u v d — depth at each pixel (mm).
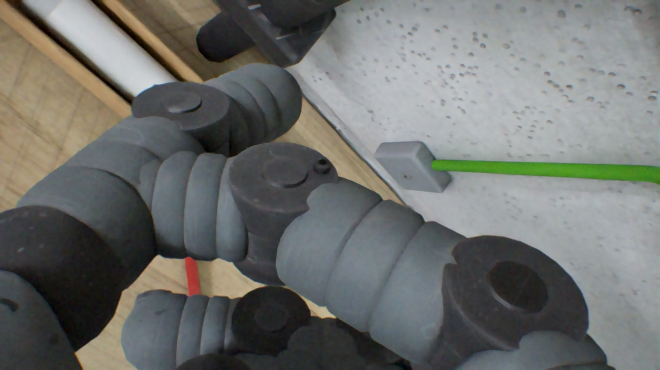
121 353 256
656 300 279
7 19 207
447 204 337
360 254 55
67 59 206
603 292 312
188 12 265
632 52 151
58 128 231
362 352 84
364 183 349
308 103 317
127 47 222
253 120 82
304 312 89
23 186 224
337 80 277
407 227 58
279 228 60
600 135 191
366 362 83
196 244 61
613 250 260
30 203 54
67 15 205
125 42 222
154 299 89
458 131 250
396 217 59
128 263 56
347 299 56
